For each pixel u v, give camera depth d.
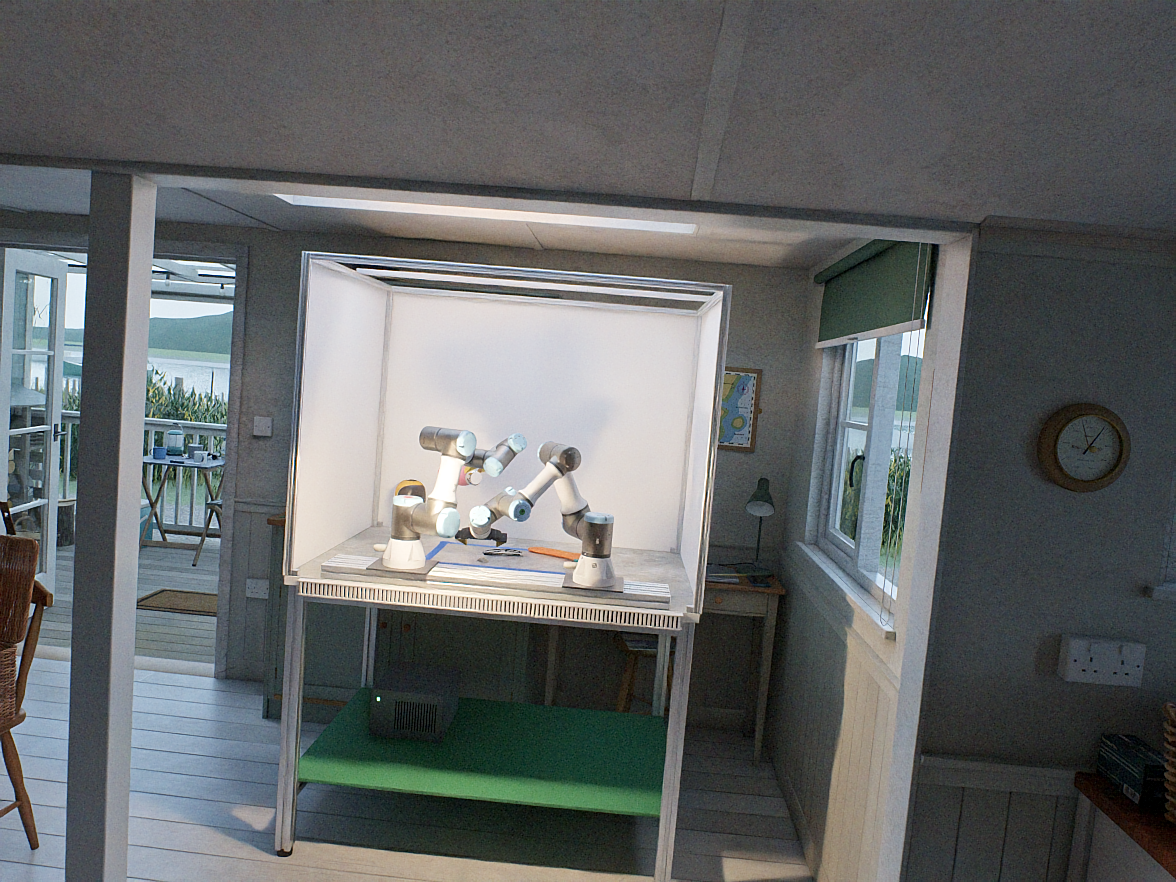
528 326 3.373
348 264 3.869
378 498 3.423
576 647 3.921
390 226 3.541
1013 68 1.176
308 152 1.587
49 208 3.772
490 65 1.283
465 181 1.642
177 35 1.276
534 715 3.296
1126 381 1.621
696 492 2.936
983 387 1.635
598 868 2.704
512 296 3.348
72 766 1.784
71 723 1.778
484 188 1.650
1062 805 1.670
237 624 3.993
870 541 2.772
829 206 1.604
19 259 4.236
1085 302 1.616
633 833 2.935
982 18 1.088
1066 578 1.650
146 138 1.587
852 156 1.431
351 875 2.553
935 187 1.501
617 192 1.629
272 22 1.229
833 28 1.135
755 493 3.642
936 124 1.320
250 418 3.936
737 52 1.189
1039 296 1.619
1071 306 1.618
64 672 3.902
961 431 1.642
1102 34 1.093
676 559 3.270
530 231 3.339
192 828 2.725
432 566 2.619
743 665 3.889
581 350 3.372
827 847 2.617
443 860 2.676
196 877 2.471
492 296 3.355
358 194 1.726
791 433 3.820
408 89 1.363
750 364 3.810
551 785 2.739
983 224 1.596
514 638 3.527
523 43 1.226
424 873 2.597
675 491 3.394
